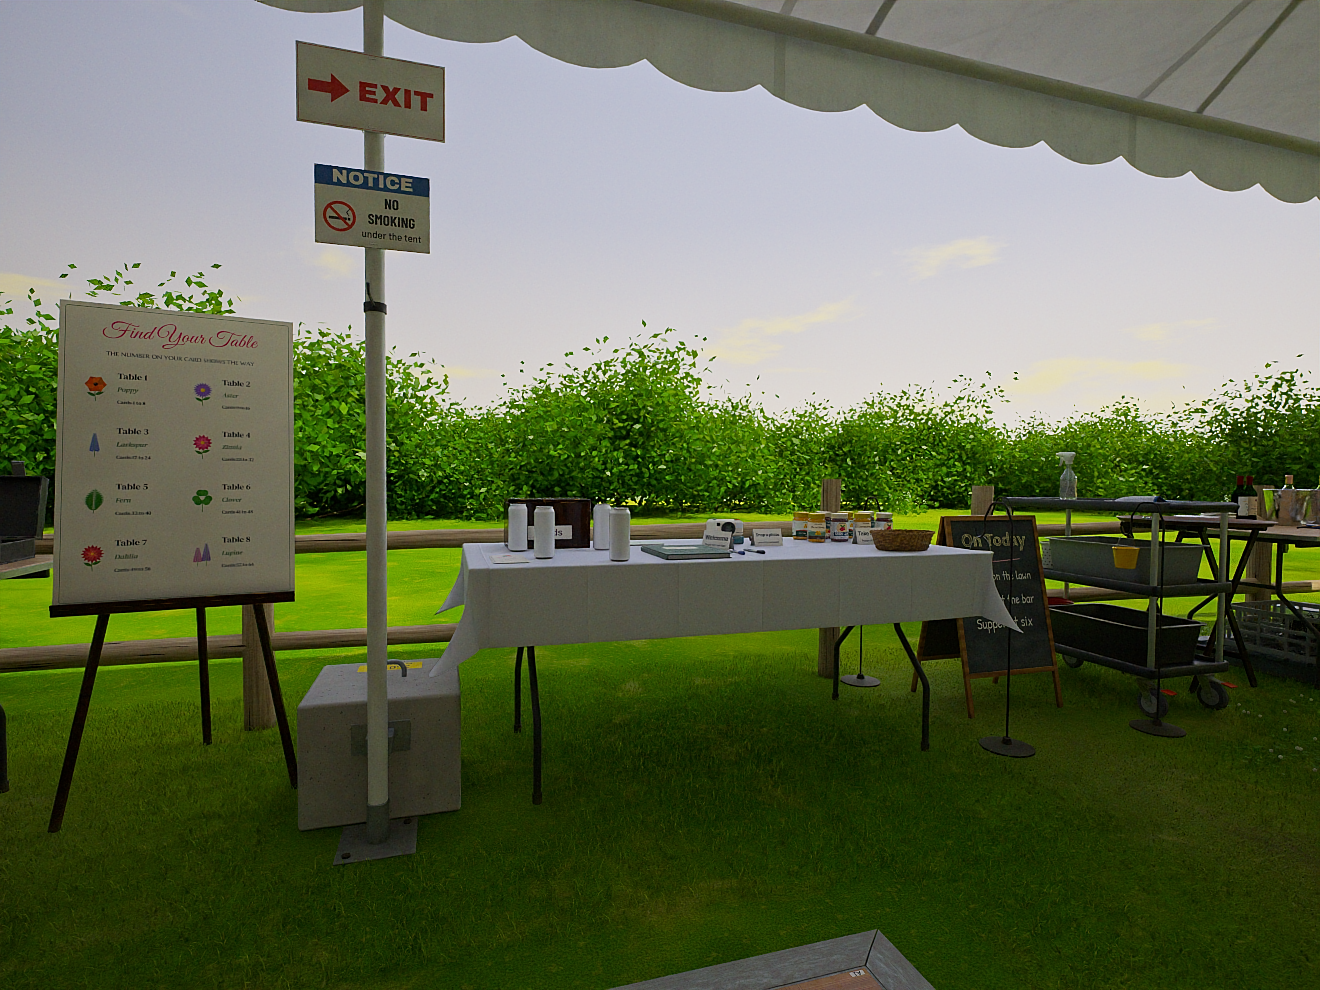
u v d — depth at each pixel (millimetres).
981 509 3714
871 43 2212
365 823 1953
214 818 1970
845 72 2253
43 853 1785
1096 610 3500
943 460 24260
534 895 1622
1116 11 2246
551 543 2161
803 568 2246
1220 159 2788
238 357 2173
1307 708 2964
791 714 2893
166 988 1318
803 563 2245
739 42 2139
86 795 2110
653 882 1678
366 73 1759
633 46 2033
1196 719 2872
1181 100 2636
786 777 2278
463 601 2654
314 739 1900
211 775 2255
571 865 1749
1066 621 3278
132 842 1842
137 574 1995
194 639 2627
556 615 2006
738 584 2177
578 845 1845
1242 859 1802
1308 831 1936
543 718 2778
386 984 1333
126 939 1442
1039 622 3049
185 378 2101
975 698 3127
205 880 1671
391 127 1782
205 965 1381
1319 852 1840
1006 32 2284
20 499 2147
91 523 1959
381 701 1831
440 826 1939
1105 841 1887
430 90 1807
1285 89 2633
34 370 10901
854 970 1366
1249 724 2766
